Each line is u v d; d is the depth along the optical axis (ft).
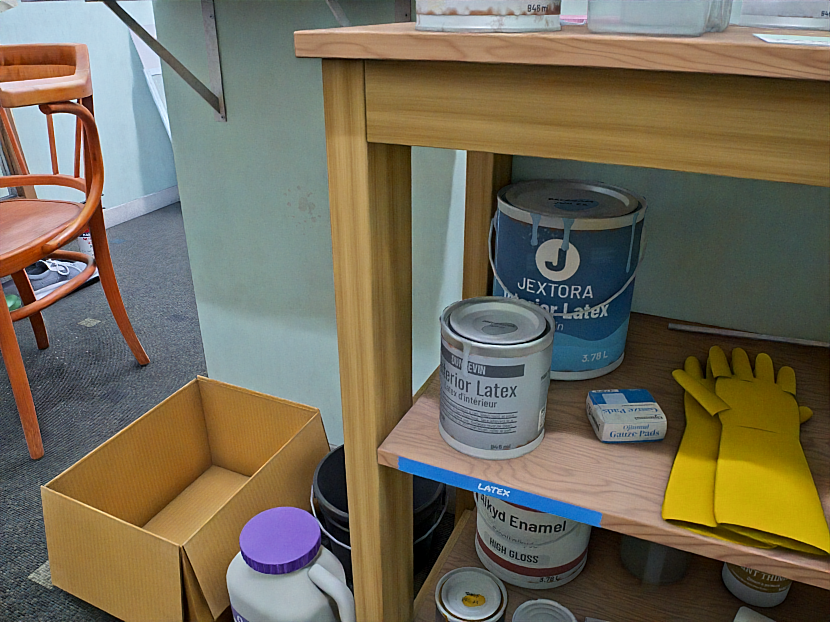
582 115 1.443
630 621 2.811
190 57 3.503
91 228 4.894
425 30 1.513
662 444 2.120
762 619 2.653
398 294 2.061
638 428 2.101
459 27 1.445
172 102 3.677
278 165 3.546
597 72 1.393
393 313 2.051
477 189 2.796
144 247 8.363
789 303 2.729
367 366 1.992
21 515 3.976
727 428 2.071
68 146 8.300
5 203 5.082
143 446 3.783
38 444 4.438
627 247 2.309
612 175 2.832
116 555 3.027
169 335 6.159
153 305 6.767
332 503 3.710
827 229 2.555
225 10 3.298
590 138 1.455
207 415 4.231
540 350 1.938
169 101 3.683
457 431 2.075
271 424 4.002
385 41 1.492
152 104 9.447
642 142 1.412
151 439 3.835
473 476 1.994
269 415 3.976
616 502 1.877
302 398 4.190
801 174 1.305
